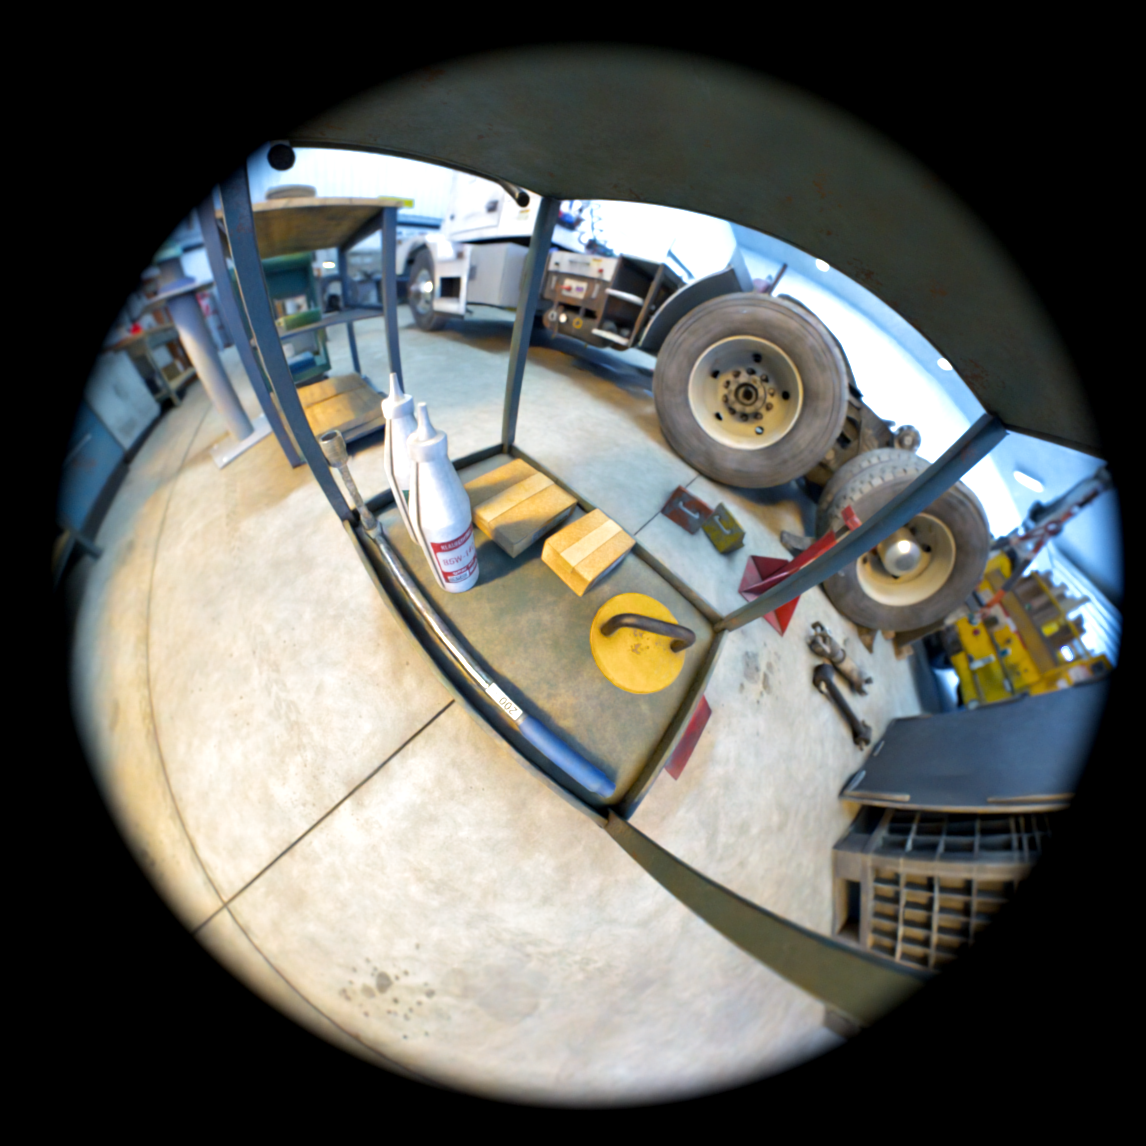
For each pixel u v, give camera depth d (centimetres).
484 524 44.6
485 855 29.9
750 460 109.3
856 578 97.1
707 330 81.3
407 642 48.7
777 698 68.8
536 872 30.2
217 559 32.1
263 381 26.4
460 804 34.7
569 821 38.5
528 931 20.9
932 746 38.5
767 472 106.2
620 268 82.7
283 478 54.9
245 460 50.1
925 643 189.6
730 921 5.7
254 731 22.3
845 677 86.3
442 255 114.0
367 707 38.2
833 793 51.3
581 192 12.6
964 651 77.1
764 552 113.2
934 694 137.0
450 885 23.7
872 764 56.4
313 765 26.4
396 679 43.7
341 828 22.0
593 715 35.4
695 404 113.9
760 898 28.8
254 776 17.4
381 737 36.3
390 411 21.3
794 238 8.0
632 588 50.3
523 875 29.2
